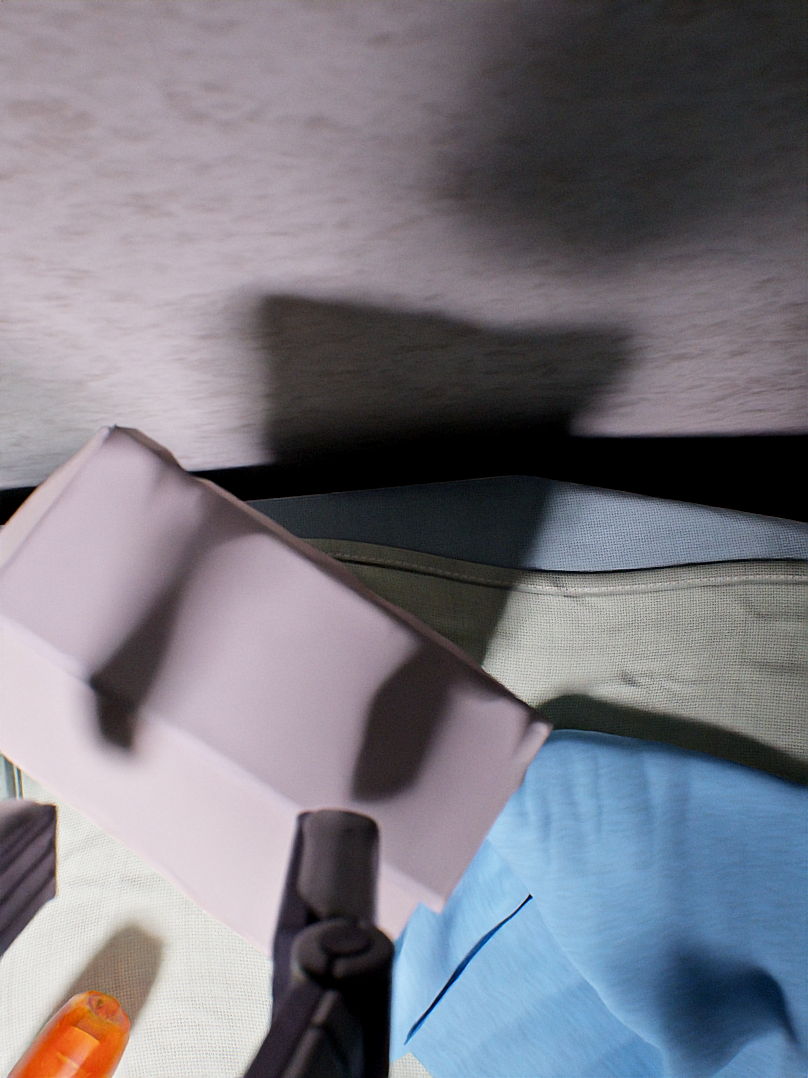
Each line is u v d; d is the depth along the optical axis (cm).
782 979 31.9
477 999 31.0
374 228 20.6
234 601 16.4
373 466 40.0
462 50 15.4
